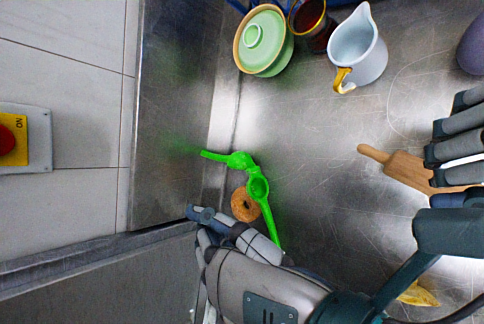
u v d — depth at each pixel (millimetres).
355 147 380
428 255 102
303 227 447
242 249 171
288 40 387
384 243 361
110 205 494
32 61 347
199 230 212
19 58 336
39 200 394
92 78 413
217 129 584
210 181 612
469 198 163
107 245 443
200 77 541
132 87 471
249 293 152
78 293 400
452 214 97
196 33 504
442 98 308
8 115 290
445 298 317
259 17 392
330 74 399
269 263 159
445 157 177
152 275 521
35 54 348
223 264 166
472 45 251
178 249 567
